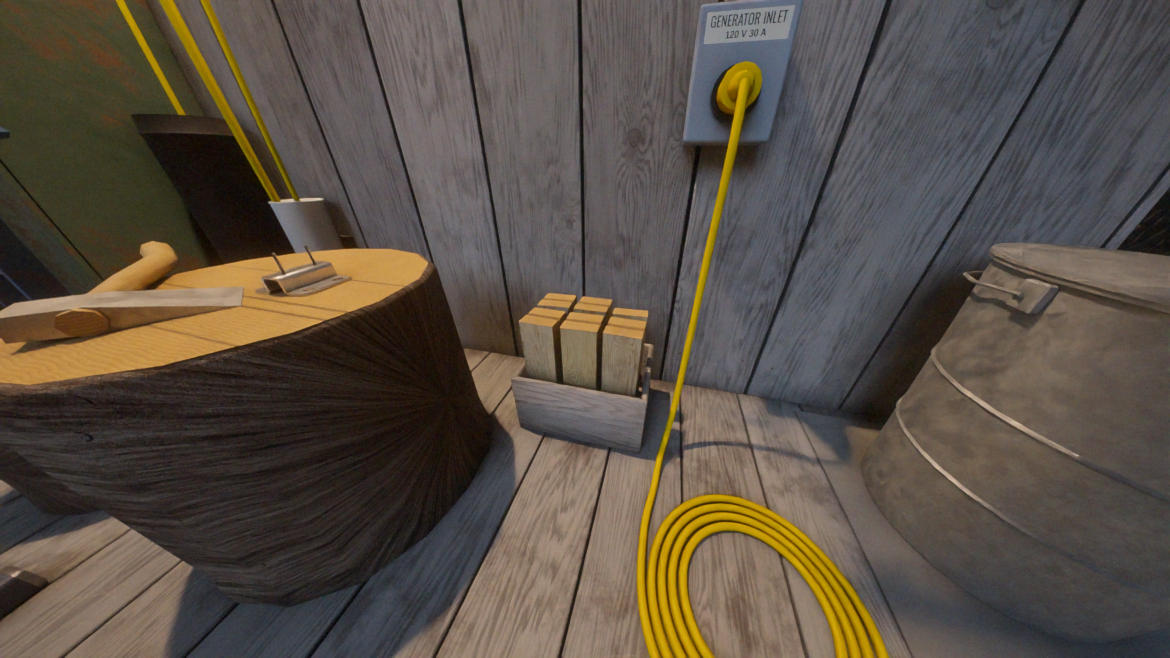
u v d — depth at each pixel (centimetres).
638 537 40.9
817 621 32.6
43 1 46.2
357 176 65.1
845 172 42.7
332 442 28.5
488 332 79.5
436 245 69.2
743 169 45.9
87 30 50.8
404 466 35.8
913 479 38.1
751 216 49.0
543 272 65.4
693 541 39.4
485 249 66.2
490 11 43.9
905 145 39.4
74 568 35.7
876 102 38.0
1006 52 32.6
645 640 31.1
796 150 42.9
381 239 72.6
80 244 53.8
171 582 35.0
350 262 42.0
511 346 79.9
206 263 71.0
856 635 31.1
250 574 30.6
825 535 40.8
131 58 56.1
